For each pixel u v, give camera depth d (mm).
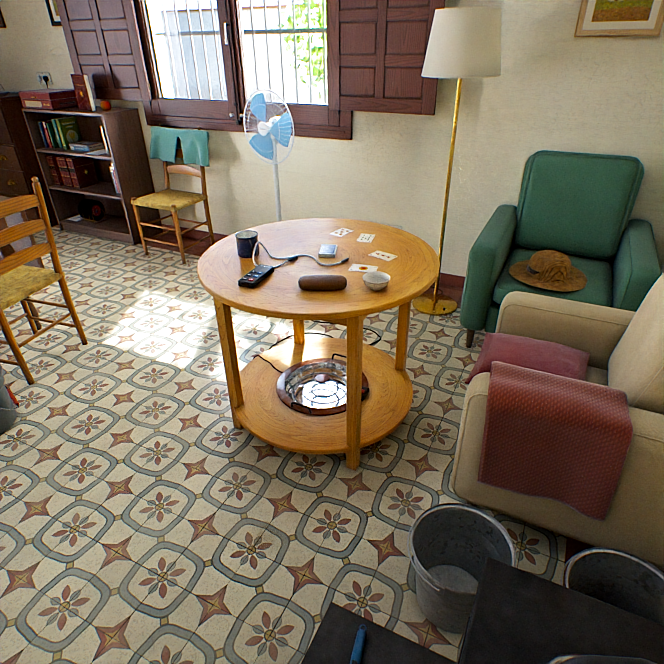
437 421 2107
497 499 1483
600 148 2514
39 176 4203
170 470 1886
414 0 2476
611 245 2456
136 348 2640
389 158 3033
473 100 2669
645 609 1281
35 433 2075
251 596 1455
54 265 2424
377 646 1327
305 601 1440
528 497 1424
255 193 3610
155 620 1398
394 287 1574
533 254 2362
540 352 1601
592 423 1208
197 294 3193
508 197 2831
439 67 2228
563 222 2501
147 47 3394
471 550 1467
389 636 1348
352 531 1642
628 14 2214
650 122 2371
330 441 1836
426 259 1770
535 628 677
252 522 1678
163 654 1320
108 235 4093
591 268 2425
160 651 1327
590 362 1752
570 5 2294
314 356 2329
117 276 3459
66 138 3884
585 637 666
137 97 3572
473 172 2850
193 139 3470
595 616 690
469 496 1534
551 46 2401
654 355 1263
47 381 2393
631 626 677
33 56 3932
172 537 1631
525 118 2600
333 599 1444
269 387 2126
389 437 2026
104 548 1599
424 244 1898
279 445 1829
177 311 2996
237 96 3253
